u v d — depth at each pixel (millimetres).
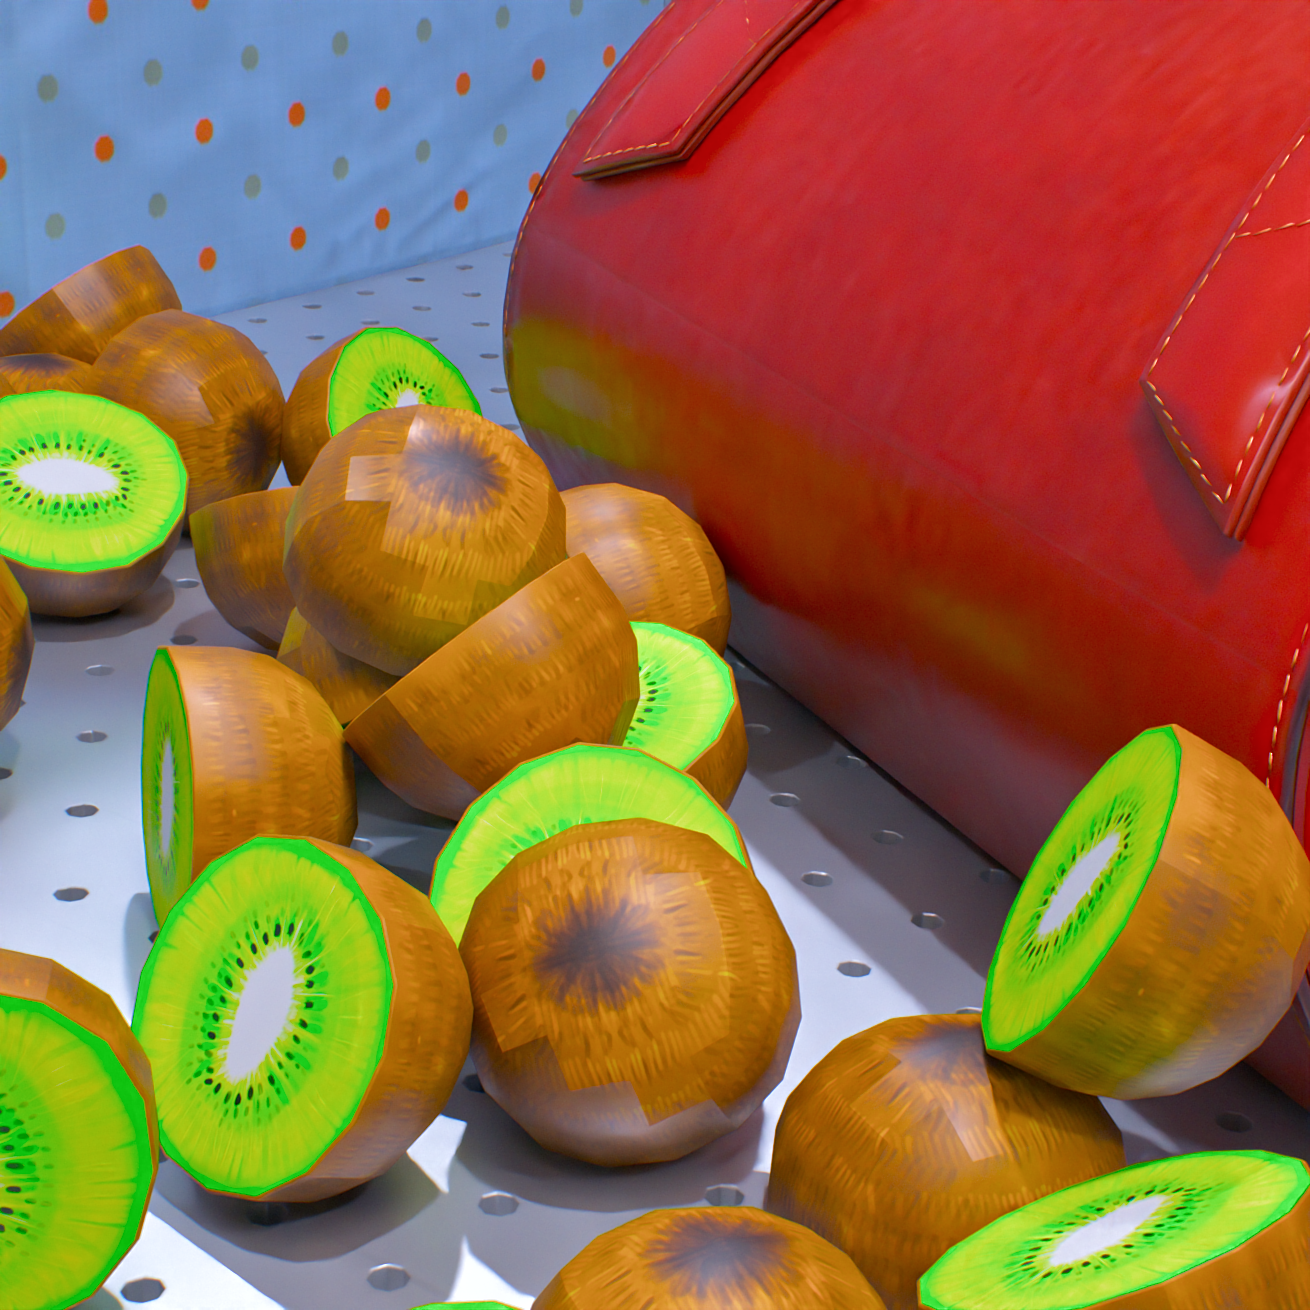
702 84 604
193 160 854
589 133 644
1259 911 385
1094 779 427
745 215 577
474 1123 450
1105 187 494
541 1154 442
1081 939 394
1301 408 429
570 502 572
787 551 552
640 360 603
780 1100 461
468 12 937
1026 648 474
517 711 469
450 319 891
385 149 922
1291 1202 358
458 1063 417
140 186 840
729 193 586
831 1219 406
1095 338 475
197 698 475
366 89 907
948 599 495
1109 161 498
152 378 668
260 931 422
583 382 633
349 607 518
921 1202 398
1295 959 392
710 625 570
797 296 551
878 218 540
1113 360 469
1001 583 480
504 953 423
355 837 543
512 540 518
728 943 421
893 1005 492
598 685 476
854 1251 403
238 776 470
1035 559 471
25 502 626
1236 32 501
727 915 424
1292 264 441
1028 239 502
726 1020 418
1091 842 412
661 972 415
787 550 552
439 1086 414
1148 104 502
